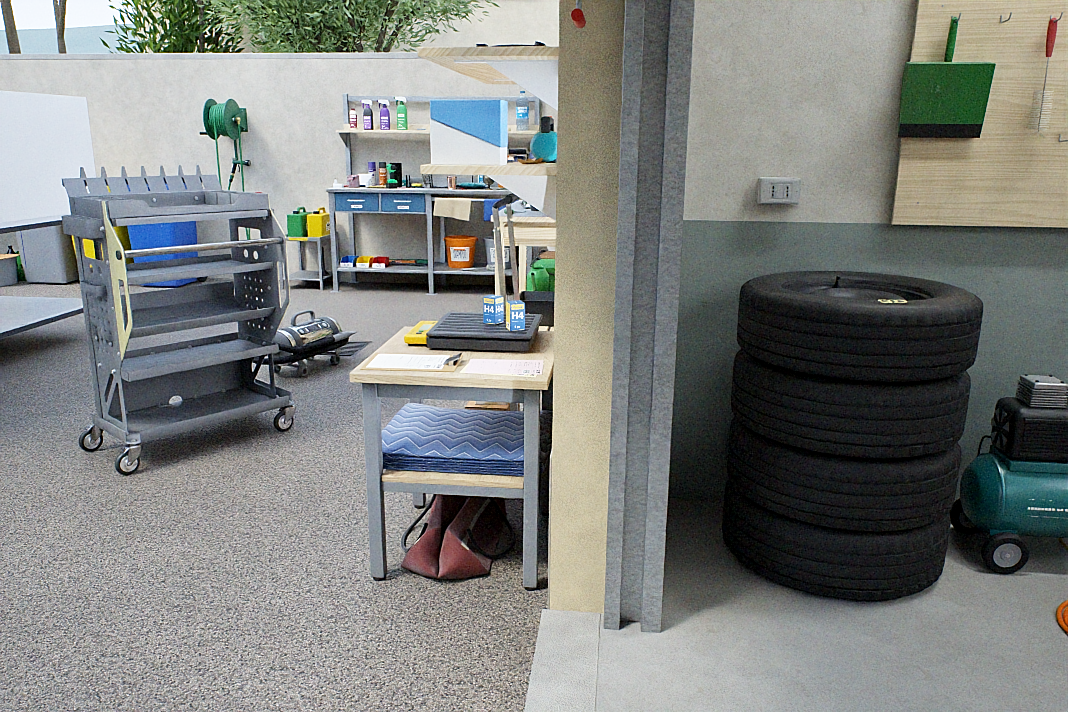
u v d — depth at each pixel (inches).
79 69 287.87
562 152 77.99
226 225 296.34
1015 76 99.17
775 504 93.19
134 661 81.09
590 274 80.64
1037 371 108.92
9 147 178.01
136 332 124.69
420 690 77.16
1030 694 77.28
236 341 149.01
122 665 80.46
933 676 79.77
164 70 284.67
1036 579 97.67
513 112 275.35
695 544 105.48
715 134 105.90
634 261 78.67
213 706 74.77
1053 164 101.17
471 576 97.34
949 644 84.88
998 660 82.32
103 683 77.80
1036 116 99.03
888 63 101.56
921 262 107.04
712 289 110.91
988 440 111.96
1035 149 100.97
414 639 85.01
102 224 119.20
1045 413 96.18
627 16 71.60
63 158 195.10
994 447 102.51
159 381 141.86
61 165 194.50
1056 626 88.19
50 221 192.43
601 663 81.35
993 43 98.53
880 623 88.49
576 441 85.20
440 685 77.89
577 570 88.94
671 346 78.56
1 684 77.54
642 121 75.36
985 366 109.50
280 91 282.11
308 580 96.18
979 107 99.18
